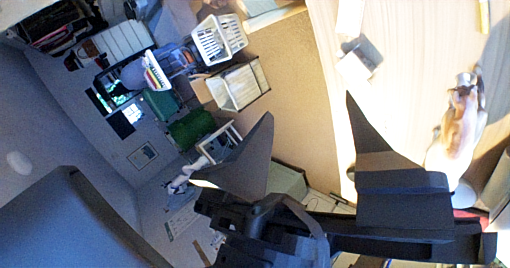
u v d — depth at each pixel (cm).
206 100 220.5
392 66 23.3
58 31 184.0
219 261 6.8
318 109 137.8
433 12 15.1
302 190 214.5
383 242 5.8
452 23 14.1
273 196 8.7
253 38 138.5
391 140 30.9
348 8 22.0
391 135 30.3
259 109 203.9
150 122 409.4
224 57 148.2
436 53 17.5
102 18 263.2
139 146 402.9
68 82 276.9
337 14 24.4
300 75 129.4
